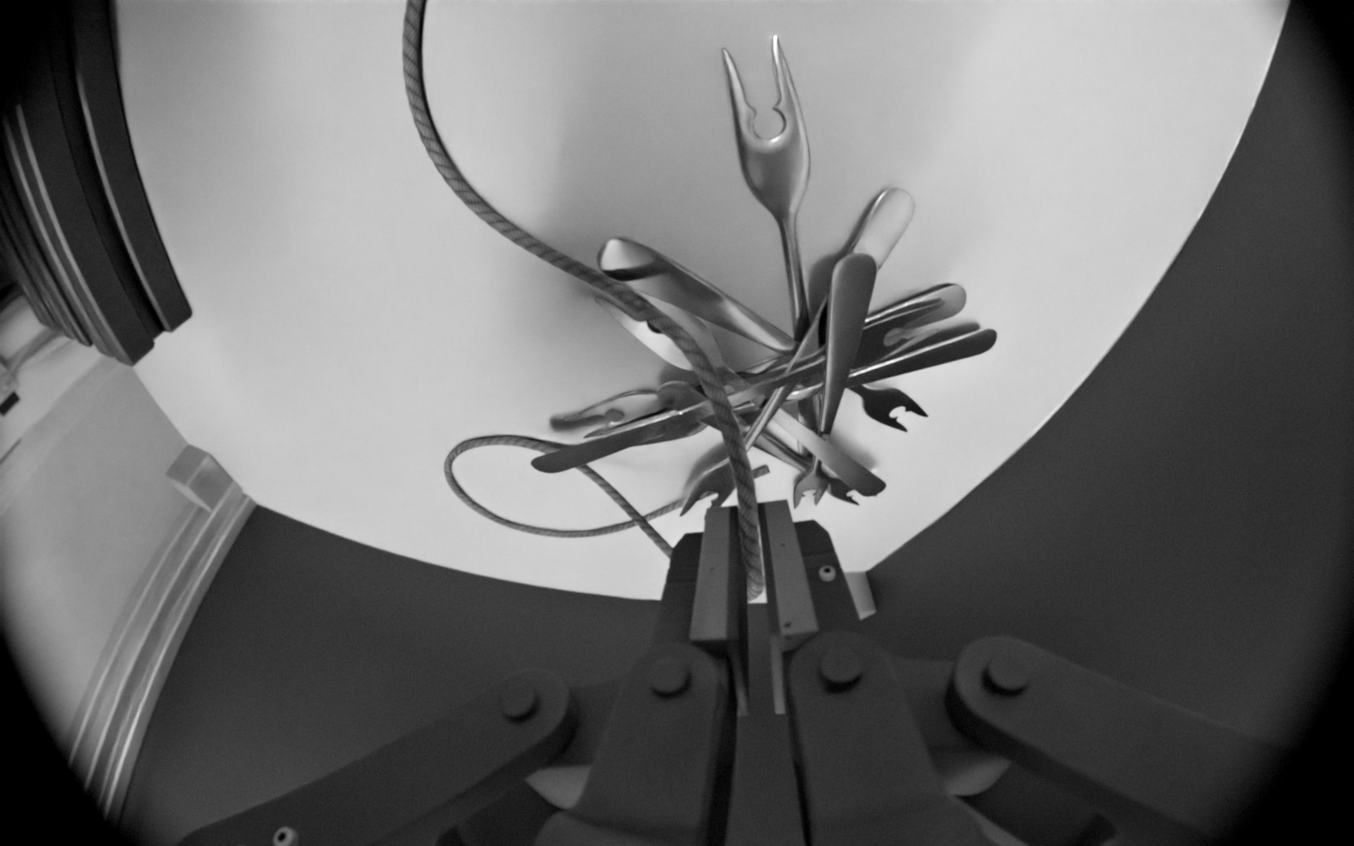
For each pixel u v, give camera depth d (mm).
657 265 86
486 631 227
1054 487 134
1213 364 66
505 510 182
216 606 142
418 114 64
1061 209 79
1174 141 55
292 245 82
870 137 74
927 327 110
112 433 397
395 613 211
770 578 52
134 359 63
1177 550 68
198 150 55
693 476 159
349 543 235
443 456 151
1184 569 62
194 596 131
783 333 103
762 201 84
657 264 86
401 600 220
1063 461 133
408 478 165
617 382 123
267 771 86
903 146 74
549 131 73
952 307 98
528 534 200
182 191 61
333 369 116
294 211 76
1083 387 128
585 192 83
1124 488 98
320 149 67
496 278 97
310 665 155
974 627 154
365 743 135
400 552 242
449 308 102
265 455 162
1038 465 147
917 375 123
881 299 103
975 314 106
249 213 73
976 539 174
